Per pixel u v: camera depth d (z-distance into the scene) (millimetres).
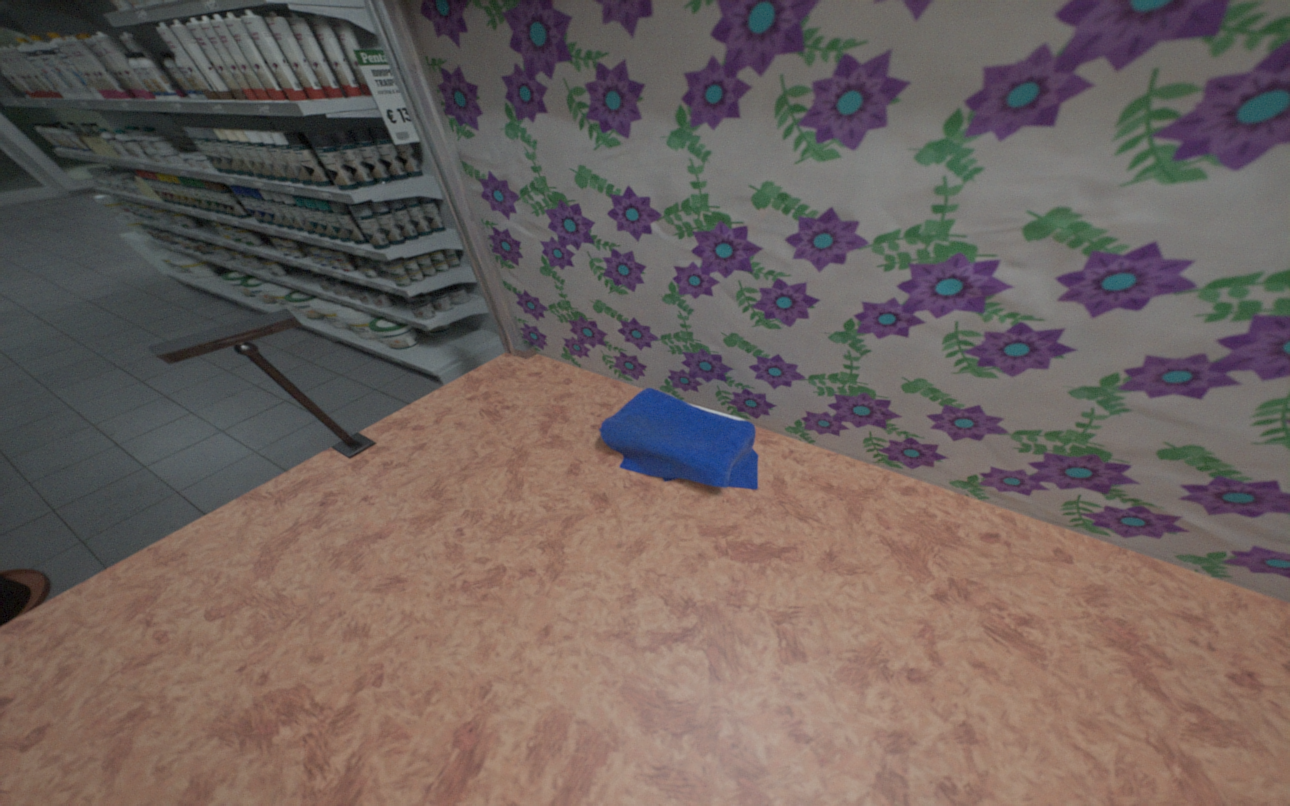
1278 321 387
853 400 706
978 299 498
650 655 553
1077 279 438
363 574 653
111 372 2417
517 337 1096
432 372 2109
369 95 1405
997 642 554
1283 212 340
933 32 363
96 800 457
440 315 2020
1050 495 649
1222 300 395
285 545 696
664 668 541
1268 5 281
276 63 1191
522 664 549
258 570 663
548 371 1069
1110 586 607
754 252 598
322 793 456
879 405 686
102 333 2790
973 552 653
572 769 466
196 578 655
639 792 450
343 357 2474
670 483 776
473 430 904
